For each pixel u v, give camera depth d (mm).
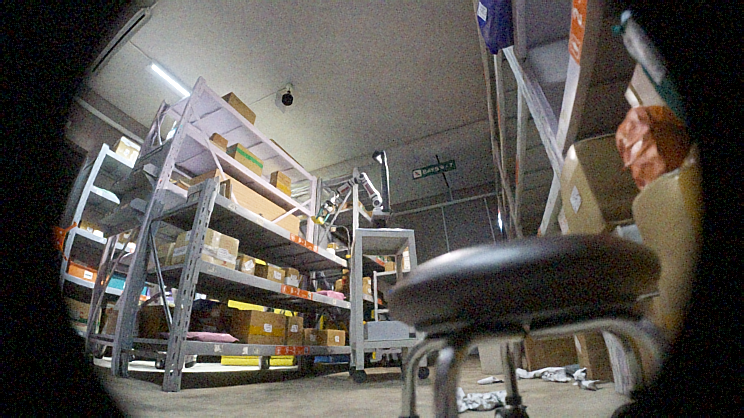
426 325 314
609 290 224
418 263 5147
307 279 2740
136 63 2651
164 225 3265
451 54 2867
